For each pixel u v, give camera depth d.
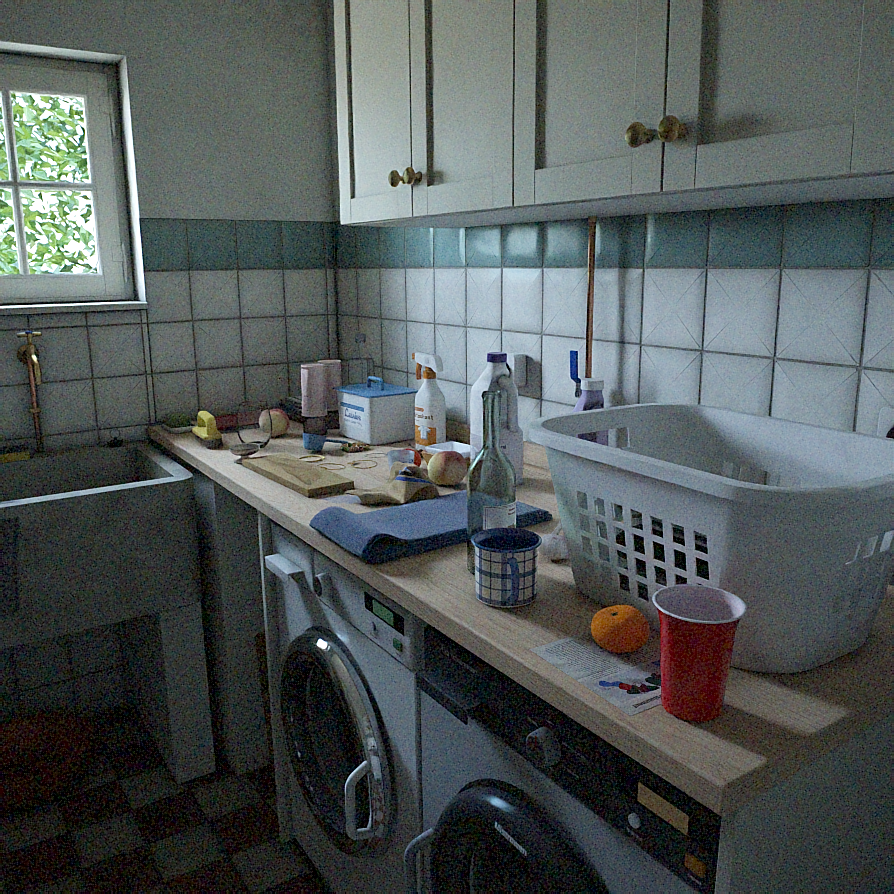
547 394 1.844
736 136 0.999
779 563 0.854
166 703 2.108
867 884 0.945
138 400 2.375
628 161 1.141
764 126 0.965
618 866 0.934
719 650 0.801
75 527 1.824
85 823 1.990
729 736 0.799
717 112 1.017
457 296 2.093
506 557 1.089
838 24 0.873
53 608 1.827
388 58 1.646
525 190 1.334
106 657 2.454
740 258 1.374
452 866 1.206
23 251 2.233
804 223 1.267
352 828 1.386
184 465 2.204
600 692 0.885
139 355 2.354
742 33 0.972
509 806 1.062
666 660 0.828
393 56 1.630
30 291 2.256
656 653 0.973
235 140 2.400
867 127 0.855
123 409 2.355
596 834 0.960
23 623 1.796
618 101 1.151
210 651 2.232
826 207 1.233
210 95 2.335
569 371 1.772
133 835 1.949
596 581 1.110
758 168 0.971
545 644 0.999
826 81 0.893
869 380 1.213
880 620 1.054
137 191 2.272
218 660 2.175
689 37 1.027
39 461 2.181
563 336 1.776
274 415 2.208
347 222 1.869
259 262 2.509
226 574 2.061
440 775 1.266
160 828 1.974
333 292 2.669
